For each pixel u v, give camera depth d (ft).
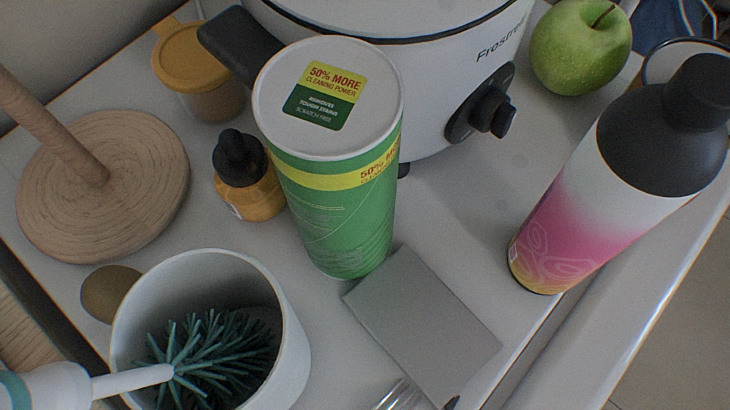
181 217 1.262
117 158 1.287
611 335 1.132
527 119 1.373
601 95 1.404
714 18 3.298
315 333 1.133
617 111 0.678
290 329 0.778
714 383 3.661
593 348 1.120
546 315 1.147
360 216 0.850
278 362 0.742
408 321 1.114
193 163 1.330
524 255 1.057
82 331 1.145
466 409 1.059
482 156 1.324
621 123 0.664
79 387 0.552
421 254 1.210
